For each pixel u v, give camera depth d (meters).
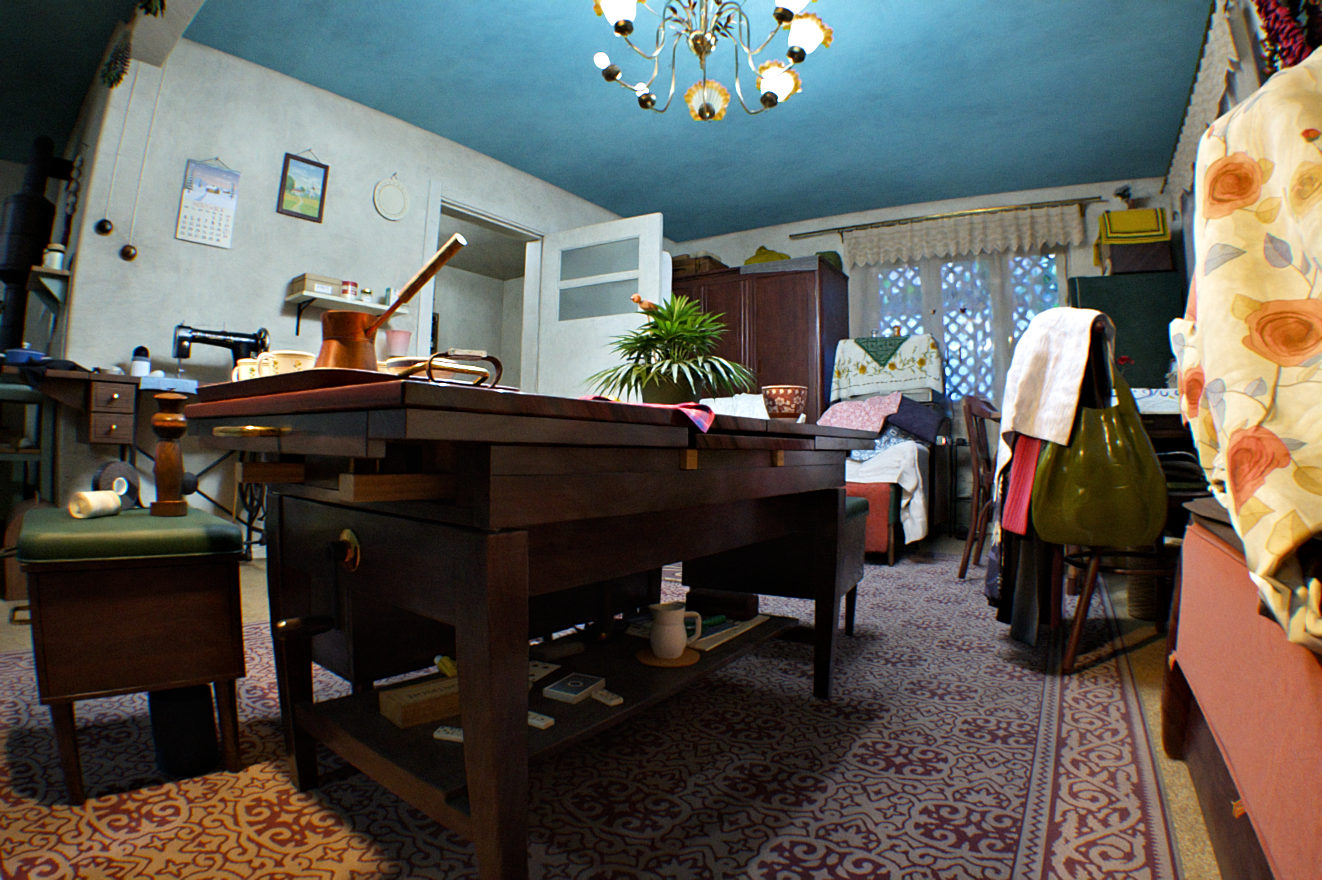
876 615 2.040
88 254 2.057
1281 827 0.342
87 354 2.075
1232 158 0.513
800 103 3.158
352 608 0.902
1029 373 1.425
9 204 2.217
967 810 0.821
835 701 1.309
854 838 0.781
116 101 2.081
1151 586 1.724
